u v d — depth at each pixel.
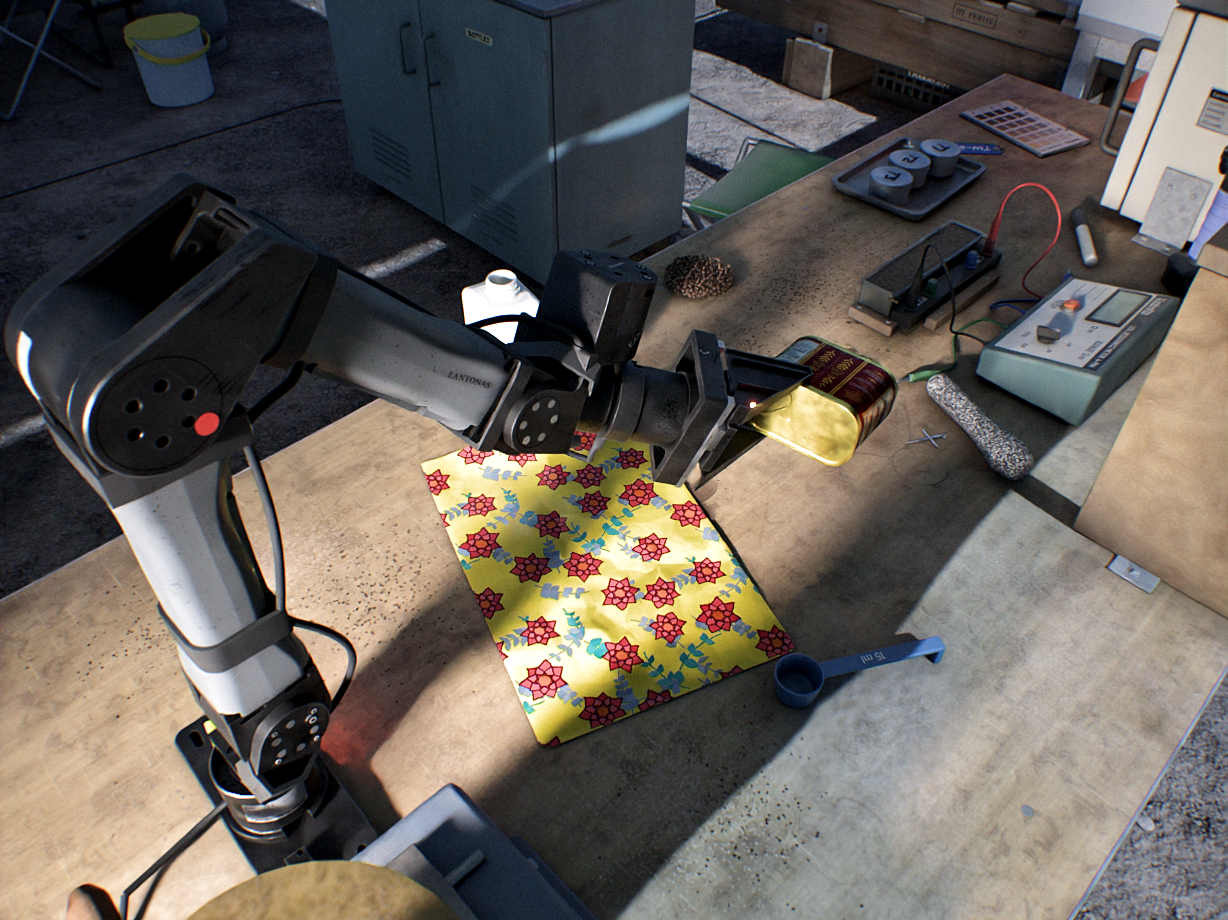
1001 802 0.667
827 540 0.848
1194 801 1.508
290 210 2.858
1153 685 0.740
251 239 0.392
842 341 1.069
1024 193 1.339
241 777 0.573
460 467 0.903
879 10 3.227
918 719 0.716
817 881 0.625
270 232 0.395
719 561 0.825
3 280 2.556
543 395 0.590
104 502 1.956
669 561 0.825
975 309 1.121
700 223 2.119
